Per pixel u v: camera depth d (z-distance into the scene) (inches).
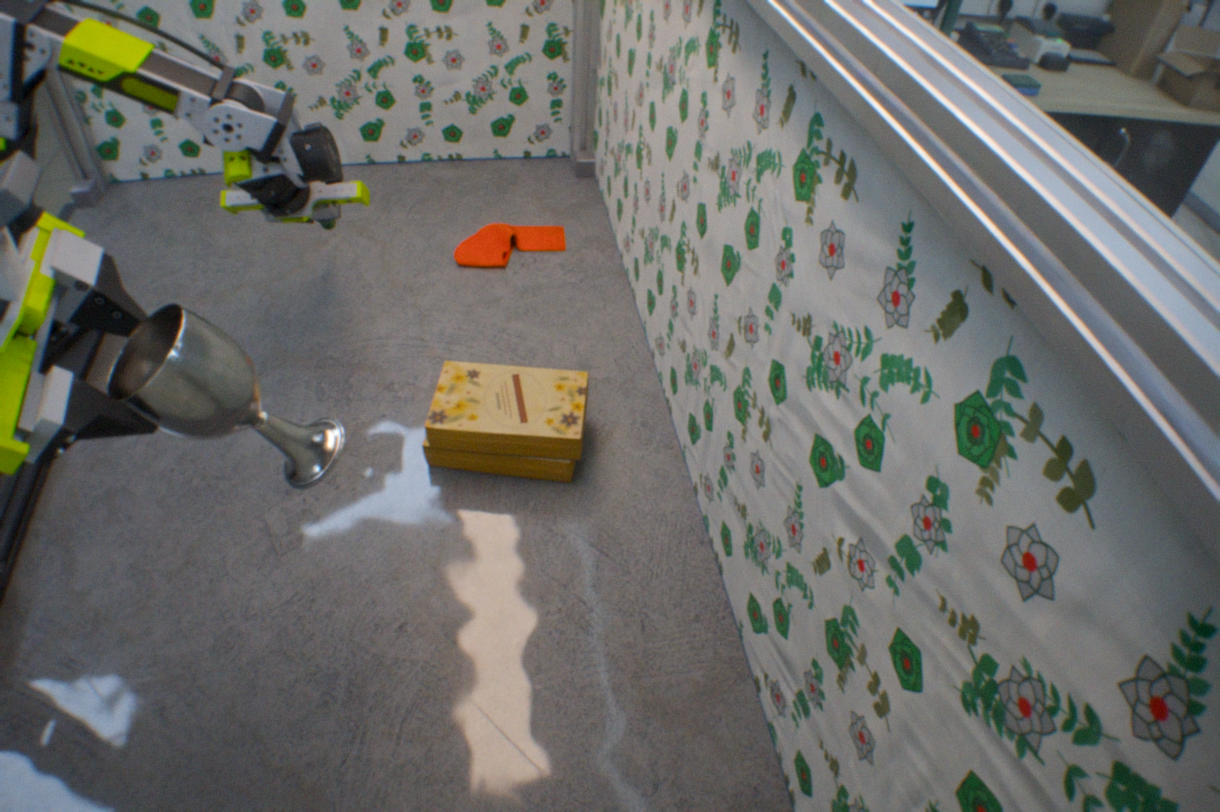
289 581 28.85
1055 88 73.64
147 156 47.44
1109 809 10.46
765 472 24.50
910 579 16.13
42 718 23.70
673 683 27.38
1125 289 8.07
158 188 48.05
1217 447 7.36
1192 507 7.38
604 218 49.36
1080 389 10.80
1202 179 130.41
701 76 27.29
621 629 28.74
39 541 28.68
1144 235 8.76
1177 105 75.95
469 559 30.34
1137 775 9.91
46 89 41.04
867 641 18.36
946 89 11.36
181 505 30.78
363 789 23.70
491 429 31.33
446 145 52.08
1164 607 9.44
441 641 27.74
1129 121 75.65
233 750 24.04
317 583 28.92
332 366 37.47
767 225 22.42
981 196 10.92
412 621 28.19
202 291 40.79
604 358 39.63
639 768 25.10
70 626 26.31
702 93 27.38
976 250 10.70
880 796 18.12
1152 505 9.59
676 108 30.99
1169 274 8.42
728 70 24.42
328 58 45.75
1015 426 12.36
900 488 16.26
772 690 25.66
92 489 30.81
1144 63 79.49
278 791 23.30
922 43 12.94
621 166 43.60
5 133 26.48
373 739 24.92
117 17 26.80
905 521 16.16
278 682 25.94
